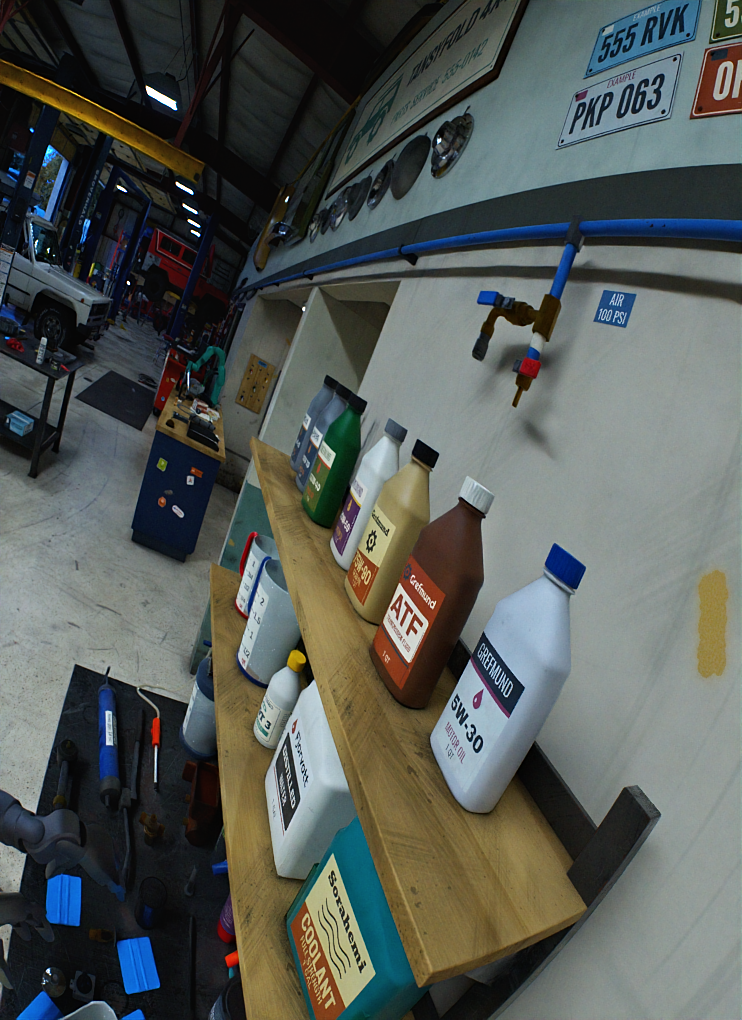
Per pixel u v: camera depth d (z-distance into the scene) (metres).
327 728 0.600
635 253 0.551
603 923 0.354
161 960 0.690
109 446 5.033
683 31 0.477
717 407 0.399
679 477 0.432
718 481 0.384
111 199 9.032
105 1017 0.532
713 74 0.421
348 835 0.461
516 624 0.384
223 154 9.339
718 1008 0.210
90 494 3.875
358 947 0.382
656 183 0.499
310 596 0.594
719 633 0.347
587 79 0.711
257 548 2.744
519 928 0.273
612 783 0.409
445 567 0.467
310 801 0.550
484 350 0.769
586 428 0.583
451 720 0.422
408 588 0.508
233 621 1.090
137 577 3.341
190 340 8.286
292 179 9.197
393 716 0.457
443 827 0.344
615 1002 0.302
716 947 0.242
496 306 0.716
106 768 0.941
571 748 0.473
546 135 0.811
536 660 0.352
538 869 0.343
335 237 2.360
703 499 0.398
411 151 1.460
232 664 0.948
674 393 0.458
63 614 2.482
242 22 4.571
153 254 12.947
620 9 0.638
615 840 0.320
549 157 0.786
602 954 0.339
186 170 3.670
